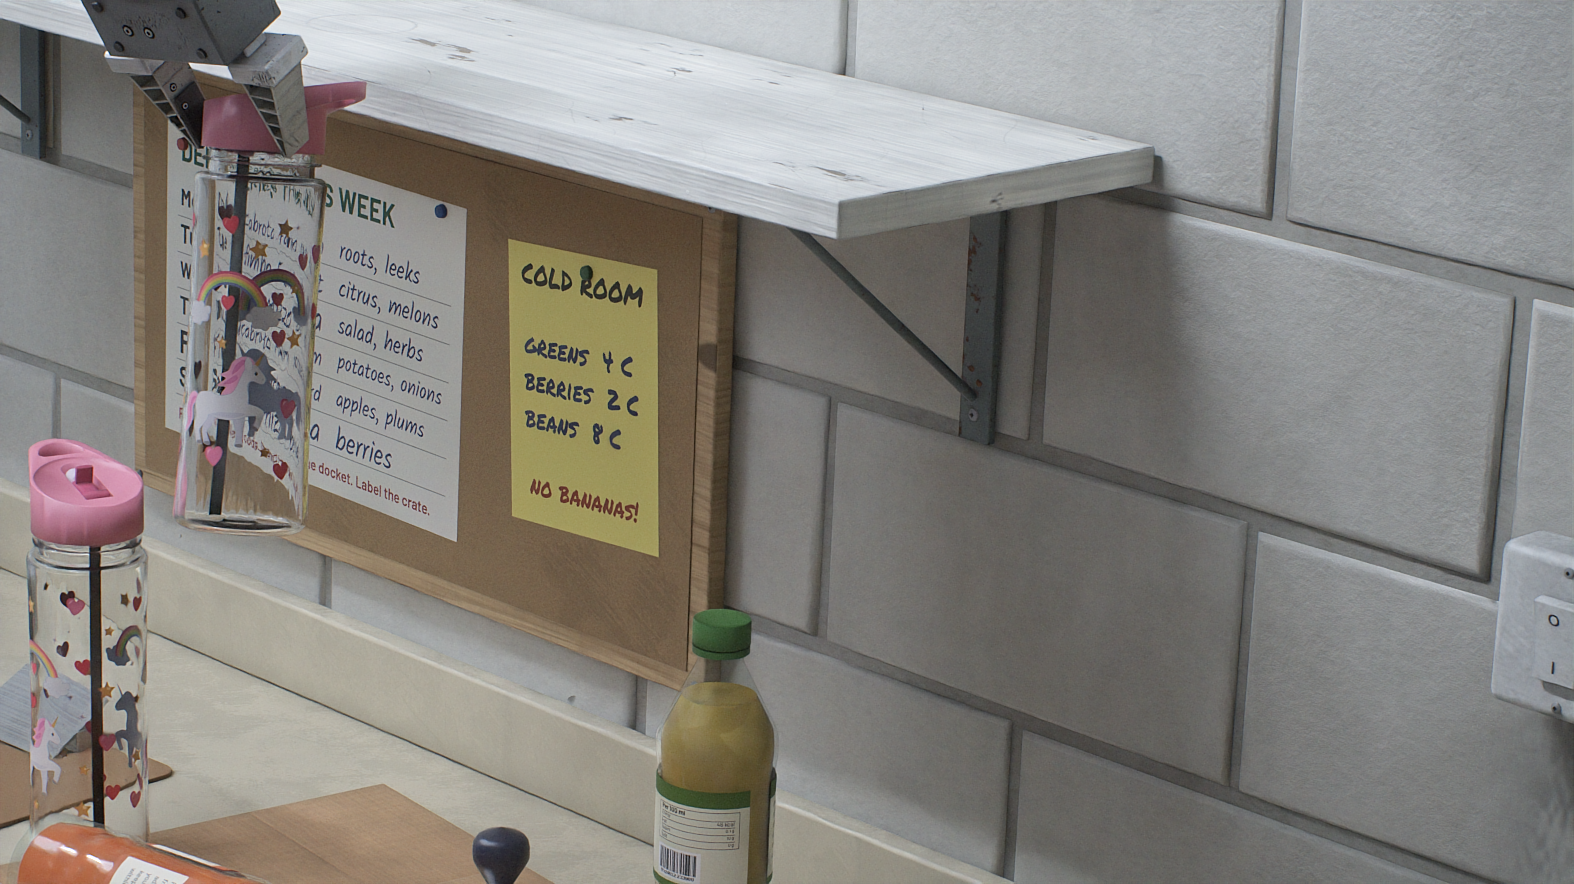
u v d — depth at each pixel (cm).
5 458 286.0
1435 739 198.2
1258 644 205.4
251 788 245.6
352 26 227.6
